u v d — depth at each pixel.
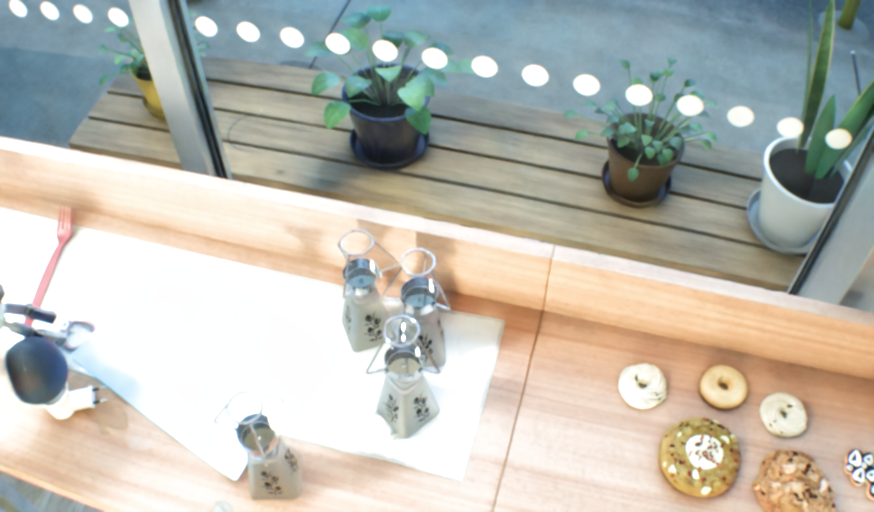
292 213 1.027
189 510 0.889
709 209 1.508
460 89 2.643
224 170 1.325
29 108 2.666
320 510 0.890
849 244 0.948
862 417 0.934
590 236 1.474
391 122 1.462
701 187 1.542
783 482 0.874
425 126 1.395
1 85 2.754
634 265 0.949
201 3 2.991
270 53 2.784
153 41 1.080
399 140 1.521
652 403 0.955
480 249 0.980
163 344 1.021
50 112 2.647
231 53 2.793
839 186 1.363
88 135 1.670
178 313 1.051
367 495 0.900
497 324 1.033
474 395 0.973
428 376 0.990
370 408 0.966
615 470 0.910
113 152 1.642
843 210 0.997
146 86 1.609
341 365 1.002
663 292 0.948
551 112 1.673
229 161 1.607
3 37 2.939
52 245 1.126
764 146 2.474
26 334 0.947
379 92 1.530
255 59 2.767
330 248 1.064
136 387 0.983
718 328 0.972
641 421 0.947
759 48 2.777
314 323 1.040
